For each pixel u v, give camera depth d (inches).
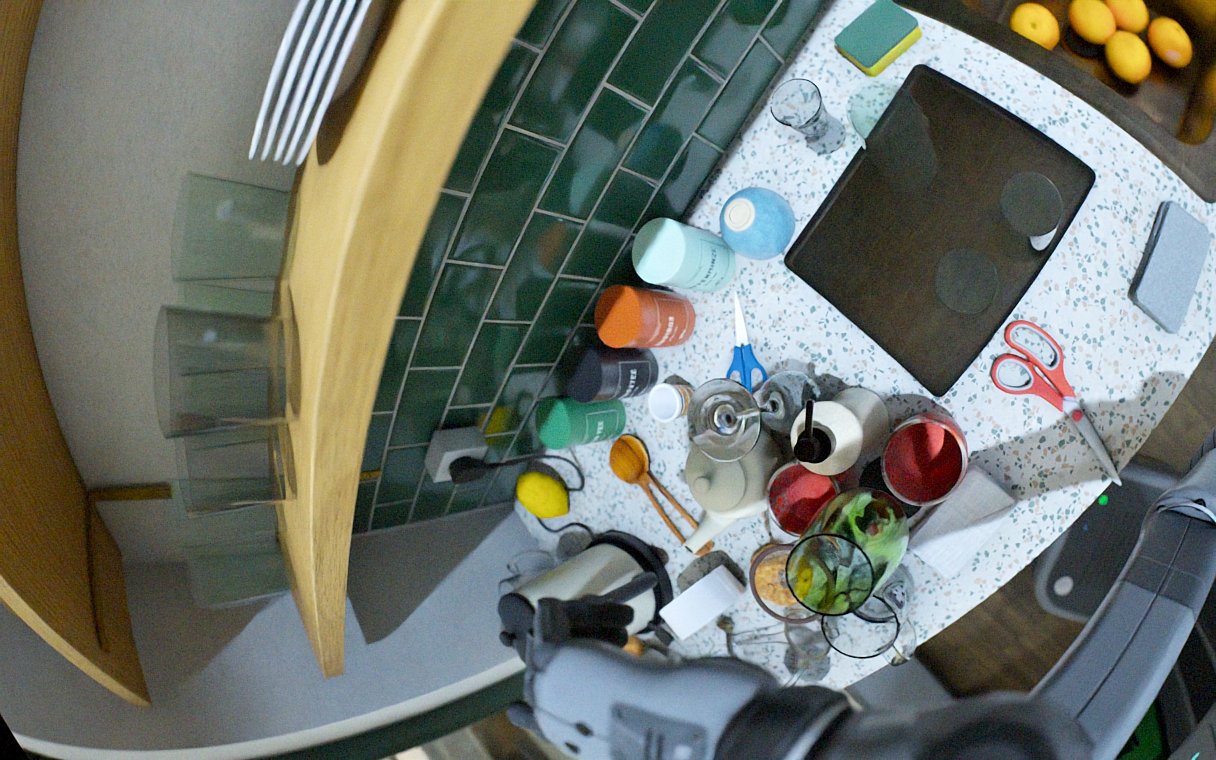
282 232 12.35
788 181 21.26
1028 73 13.46
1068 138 12.77
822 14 19.47
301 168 10.31
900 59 17.25
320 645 13.30
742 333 22.70
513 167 16.61
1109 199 11.88
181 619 13.26
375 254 6.20
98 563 8.20
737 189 23.04
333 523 9.43
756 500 18.78
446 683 21.57
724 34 17.61
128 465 11.10
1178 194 9.52
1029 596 37.13
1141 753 13.13
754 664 5.78
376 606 23.13
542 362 26.04
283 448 11.58
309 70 4.84
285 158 6.89
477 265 18.83
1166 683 10.46
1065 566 28.76
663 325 22.43
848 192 19.35
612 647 6.55
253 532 19.18
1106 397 12.25
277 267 12.61
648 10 14.93
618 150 19.15
